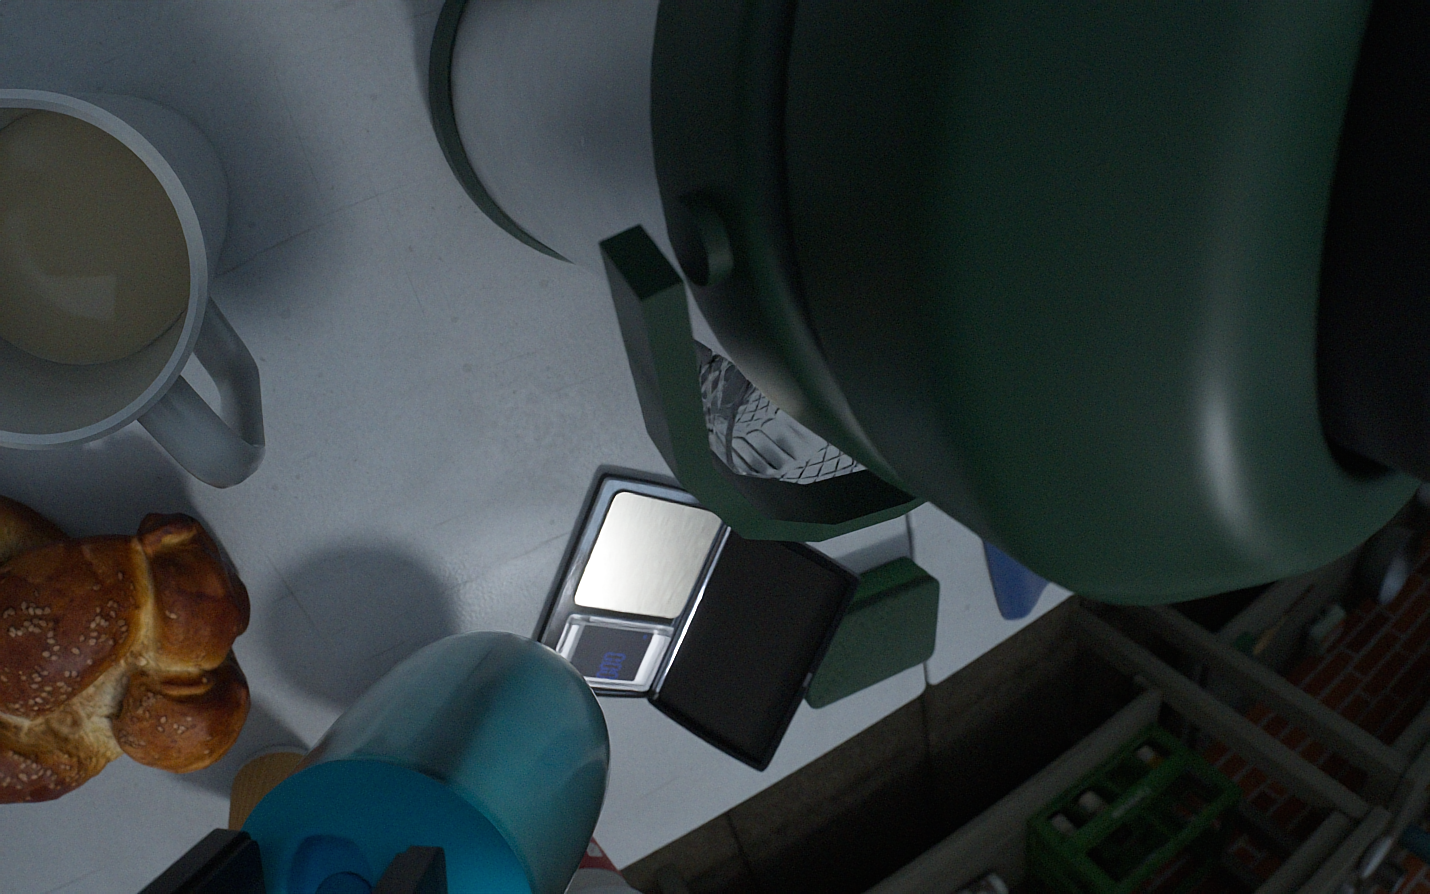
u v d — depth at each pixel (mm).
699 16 112
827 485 229
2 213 193
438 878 126
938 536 547
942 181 79
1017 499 97
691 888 1747
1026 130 73
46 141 192
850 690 513
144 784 354
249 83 281
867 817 1949
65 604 257
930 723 1916
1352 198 73
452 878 137
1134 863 1823
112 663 274
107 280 214
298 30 282
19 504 278
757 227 113
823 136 92
